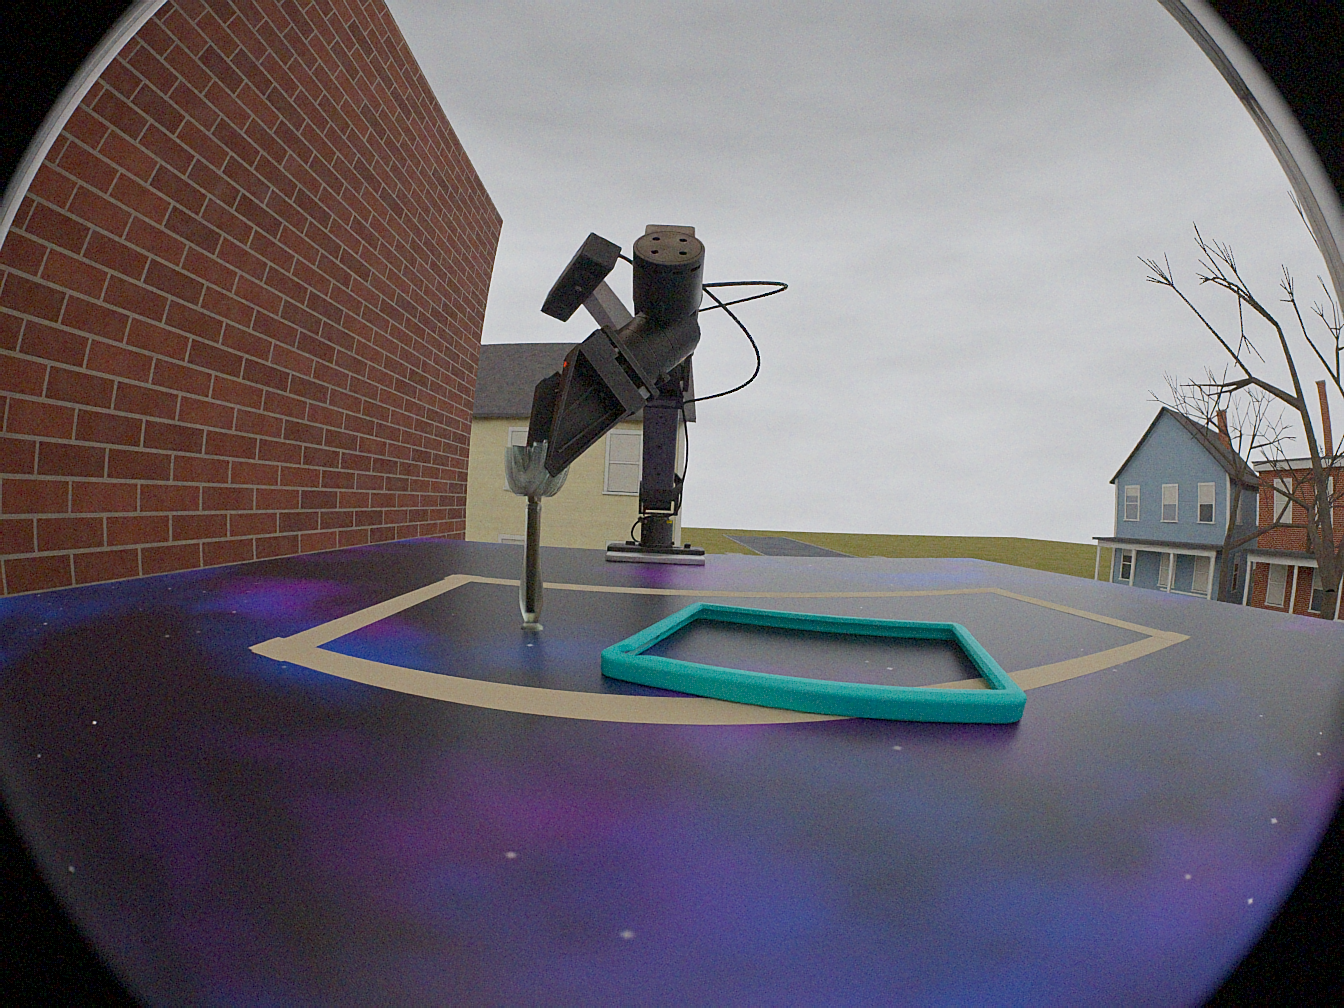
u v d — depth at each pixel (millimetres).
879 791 142
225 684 149
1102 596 455
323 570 478
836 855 108
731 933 79
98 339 305
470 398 2379
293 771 111
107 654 106
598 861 108
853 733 194
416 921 68
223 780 86
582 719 207
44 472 206
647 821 130
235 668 170
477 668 257
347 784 117
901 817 123
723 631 385
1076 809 95
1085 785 106
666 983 62
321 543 1192
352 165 981
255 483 882
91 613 131
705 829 127
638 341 377
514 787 142
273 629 245
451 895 81
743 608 407
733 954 72
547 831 119
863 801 137
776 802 142
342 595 378
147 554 505
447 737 169
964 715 187
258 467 891
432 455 1985
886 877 94
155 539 532
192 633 189
